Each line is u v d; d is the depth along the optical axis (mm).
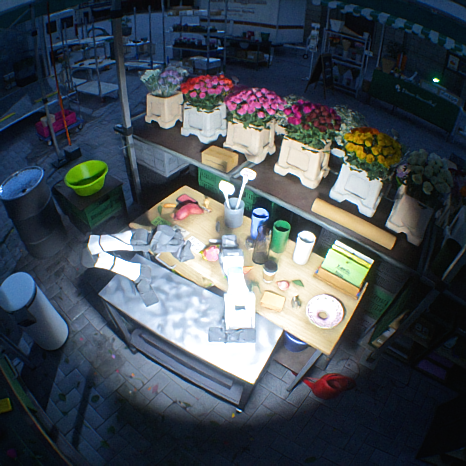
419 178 1301
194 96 1905
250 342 1221
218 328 1265
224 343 1225
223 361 1166
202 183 2155
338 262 1347
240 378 1123
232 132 1987
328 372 1832
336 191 1733
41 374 1675
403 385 1697
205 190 2180
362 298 1930
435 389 1624
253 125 1896
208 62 5336
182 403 1669
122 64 1730
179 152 2086
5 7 1747
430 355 1753
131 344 1753
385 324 1765
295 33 8338
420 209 1398
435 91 4347
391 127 4821
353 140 1508
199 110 2053
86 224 2423
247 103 1881
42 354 1788
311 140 1821
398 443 1372
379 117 5118
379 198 1675
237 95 1792
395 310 1722
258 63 7254
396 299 1922
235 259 1043
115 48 1631
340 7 4240
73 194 2345
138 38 12045
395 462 1272
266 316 1279
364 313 1856
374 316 1810
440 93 4292
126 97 1923
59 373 1711
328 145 1749
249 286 1366
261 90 1818
